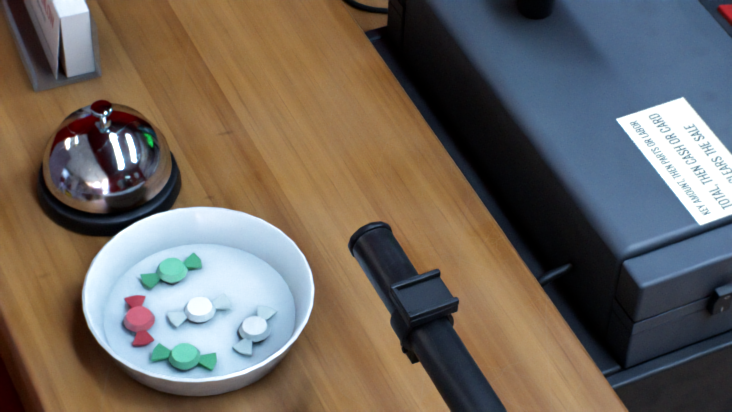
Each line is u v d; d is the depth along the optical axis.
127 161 1.094
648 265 1.130
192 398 1.033
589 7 1.279
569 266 1.196
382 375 1.048
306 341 1.063
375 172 1.153
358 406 1.033
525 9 1.266
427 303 0.889
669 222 1.148
